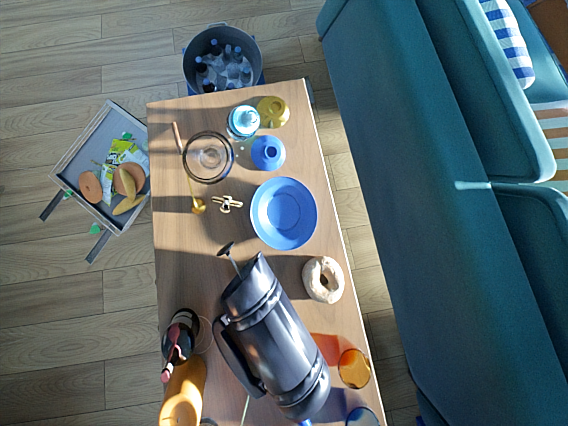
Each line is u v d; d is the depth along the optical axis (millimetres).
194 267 647
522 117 718
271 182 689
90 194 1332
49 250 1330
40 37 1705
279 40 1671
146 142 1416
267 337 512
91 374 1172
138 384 1159
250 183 705
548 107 954
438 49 904
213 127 752
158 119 761
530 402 582
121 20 1733
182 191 701
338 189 1399
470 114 824
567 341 625
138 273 1294
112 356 1192
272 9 1740
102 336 1216
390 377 1151
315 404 481
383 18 910
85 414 1127
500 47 785
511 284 654
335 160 1444
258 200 677
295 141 736
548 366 601
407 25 884
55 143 1496
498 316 636
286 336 516
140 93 1579
